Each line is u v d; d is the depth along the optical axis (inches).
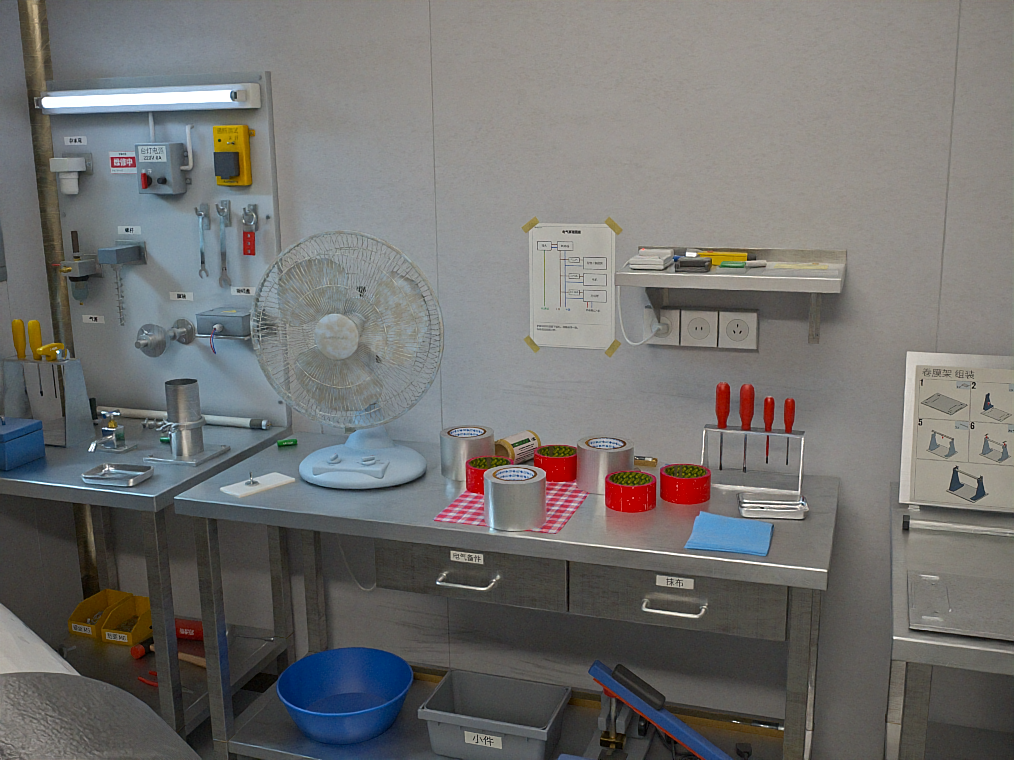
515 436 98.94
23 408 111.78
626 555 79.43
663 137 94.93
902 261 90.62
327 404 94.36
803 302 94.06
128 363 118.19
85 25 111.97
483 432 96.21
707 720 98.61
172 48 109.16
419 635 114.80
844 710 100.97
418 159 102.99
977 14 84.70
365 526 86.37
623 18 93.82
